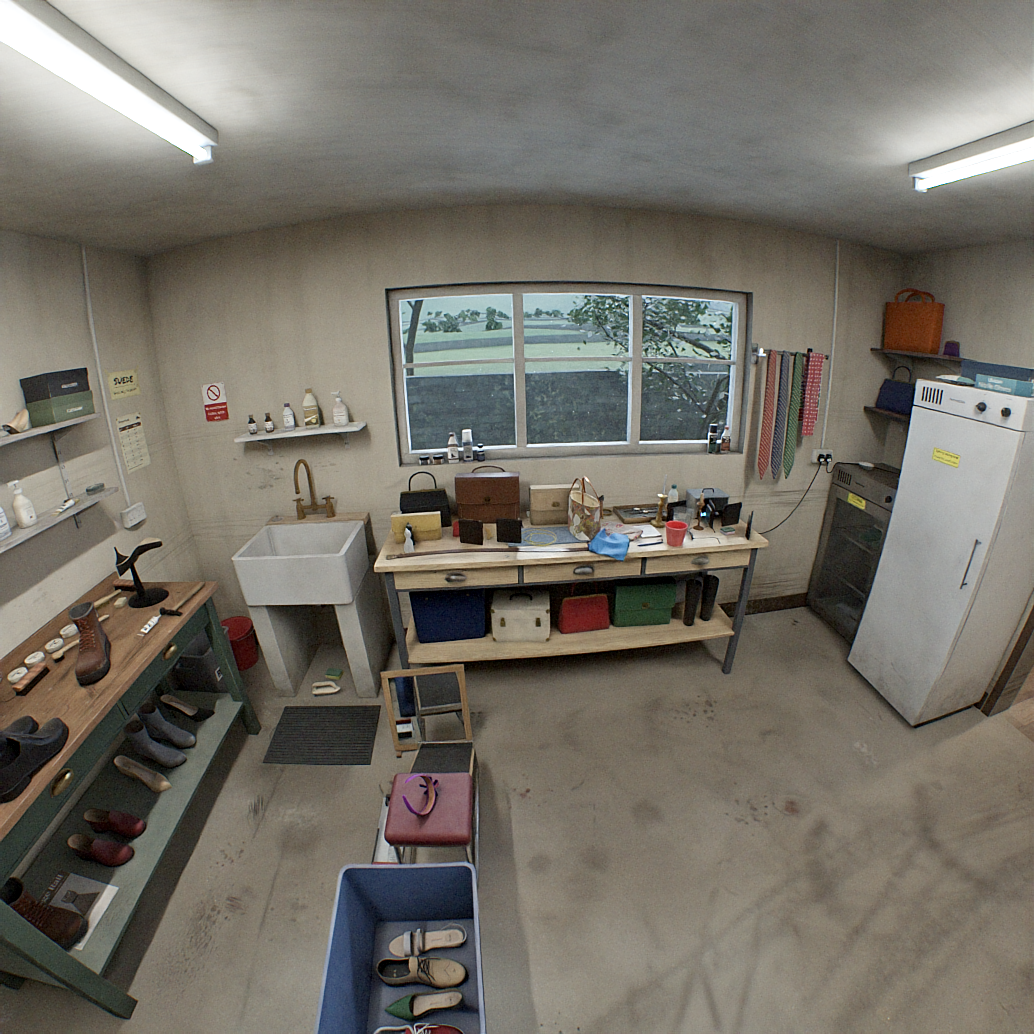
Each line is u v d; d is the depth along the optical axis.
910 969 0.903
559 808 1.754
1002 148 0.752
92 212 1.207
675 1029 0.910
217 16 0.531
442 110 1.052
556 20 0.669
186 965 1.012
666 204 1.970
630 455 2.596
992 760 1.542
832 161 1.187
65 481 1.511
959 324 1.907
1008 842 1.172
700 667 2.562
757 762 1.866
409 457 2.550
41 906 0.843
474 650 2.355
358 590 2.278
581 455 2.614
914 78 0.654
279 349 2.216
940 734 1.772
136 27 0.496
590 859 1.516
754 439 2.580
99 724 1.084
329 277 2.110
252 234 1.980
